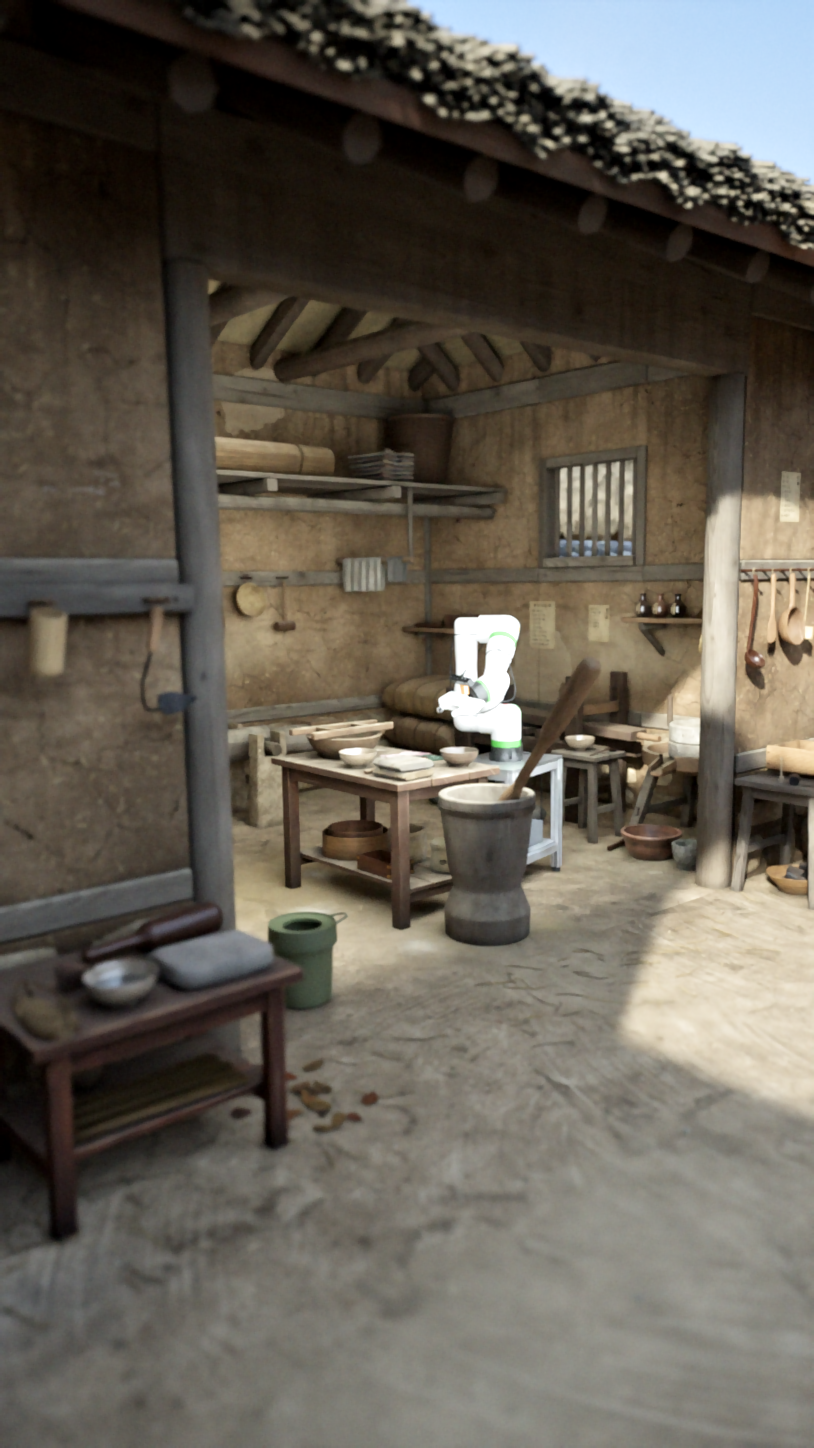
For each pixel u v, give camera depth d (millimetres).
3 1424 1766
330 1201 2366
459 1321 1983
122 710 2763
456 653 4788
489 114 2464
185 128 2708
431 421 6633
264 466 5861
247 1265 2153
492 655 4581
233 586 6467
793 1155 2531
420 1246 2204
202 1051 2764
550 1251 2183
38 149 2492
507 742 4748
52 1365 1893
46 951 2670
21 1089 2661
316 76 2206
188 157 2720
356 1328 1969
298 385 6623
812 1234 2232
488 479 6944
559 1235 2235
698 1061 3020
